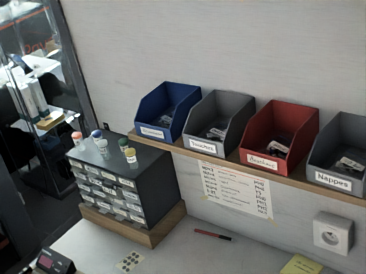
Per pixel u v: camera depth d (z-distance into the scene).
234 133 0.978
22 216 2.589
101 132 1.329
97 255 1.336
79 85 1.394
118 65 1.254
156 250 1.313
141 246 1.336
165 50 1.119
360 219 1.030
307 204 1.103
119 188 1.330
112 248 1.349
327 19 0.836
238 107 1.056
